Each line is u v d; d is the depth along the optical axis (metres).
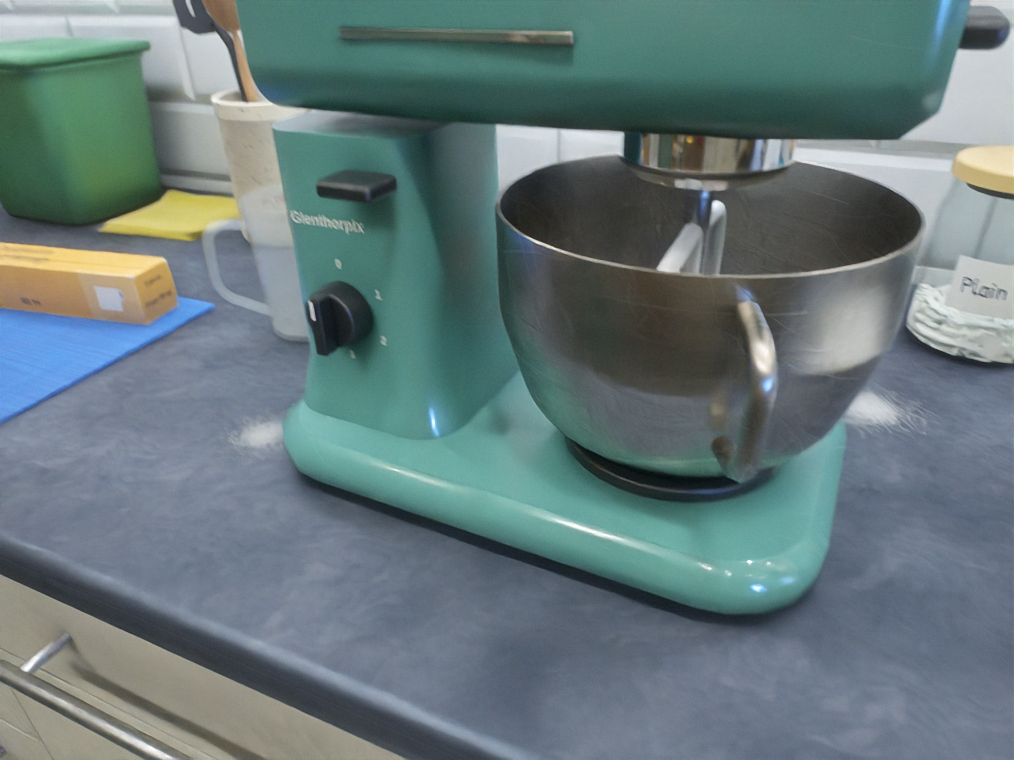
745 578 0.346
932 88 0.266
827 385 0.315
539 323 0.336
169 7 0.932
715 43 0.277
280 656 0.353
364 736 0.346
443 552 0.409
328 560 0.406
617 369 0.315
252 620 0.371
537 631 0.360
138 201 0.984
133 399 0.560
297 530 0.428
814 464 0.412
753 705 0.323
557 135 0.800
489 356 0.486
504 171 0.843
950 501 0.436
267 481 0.469
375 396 0.449
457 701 0.328
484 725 0.317
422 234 0.399
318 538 0.422
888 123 0.276
